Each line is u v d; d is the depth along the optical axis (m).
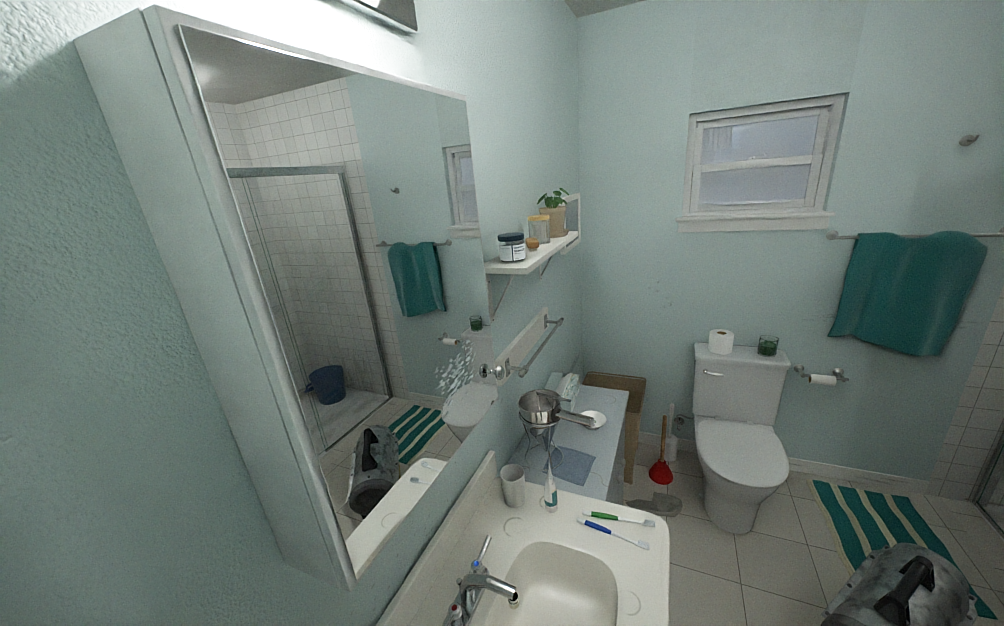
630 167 1.995
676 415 2.298
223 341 0.416
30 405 0.330
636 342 2.319
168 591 0.433
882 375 1.880
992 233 1.506
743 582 1.660
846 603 1.298
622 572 0.890
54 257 0.337
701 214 1.982
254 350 0.398
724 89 1.732
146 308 0.399
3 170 0.309
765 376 1.905
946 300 1.622
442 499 0.974
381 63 0.685
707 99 1.769
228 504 0.488
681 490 2.150
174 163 0.343
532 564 0.997
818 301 1.877
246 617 0.519
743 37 1.645
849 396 1.969
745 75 1.687
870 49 1.511
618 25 1.803
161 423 0.417
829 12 1.519
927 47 1.451
